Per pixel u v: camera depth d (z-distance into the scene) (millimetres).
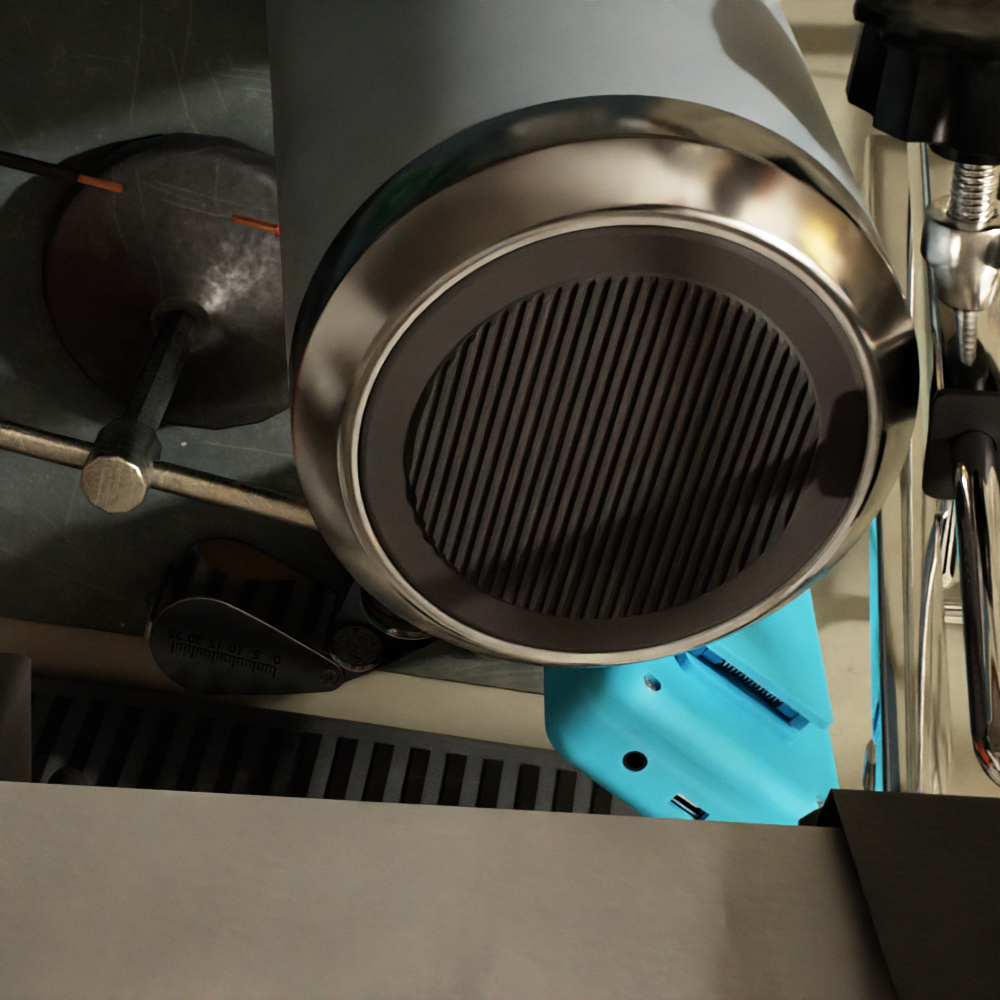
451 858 67
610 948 63
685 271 319
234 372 606
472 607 347
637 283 320
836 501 340
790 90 348
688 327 323
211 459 641
